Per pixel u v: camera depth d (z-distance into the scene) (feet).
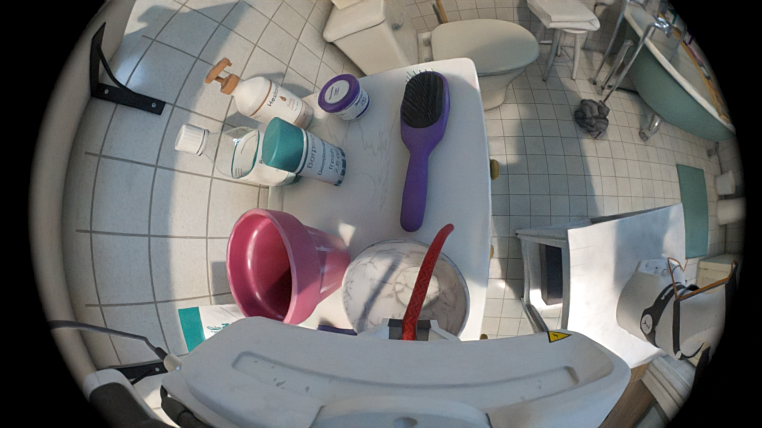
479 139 0.783
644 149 1.971
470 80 0.807
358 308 0.768
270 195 1.253
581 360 0.176
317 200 1.081
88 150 0.250
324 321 1.012
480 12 2.535
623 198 2.248
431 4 2.556
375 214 0.940
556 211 2.824
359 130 1.015
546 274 2.186
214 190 0.989
